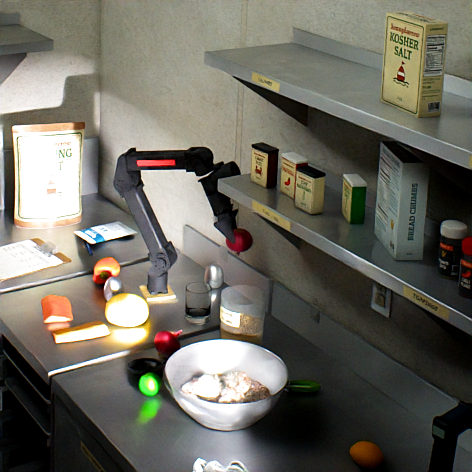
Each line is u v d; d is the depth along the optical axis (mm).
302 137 2890
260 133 3061
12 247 3441
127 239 3556
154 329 2934
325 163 2812
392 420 2528
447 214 2438
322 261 2854
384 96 2276
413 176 2300
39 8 3739
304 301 2920
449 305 2124
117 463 2379
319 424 2499
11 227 3620
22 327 2917
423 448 2418
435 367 2509
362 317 2727
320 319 2854
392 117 2169
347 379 2708
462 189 2322
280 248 3017
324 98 2314
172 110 3487
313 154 2854
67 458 2642
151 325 2957
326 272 2843
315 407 2572
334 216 2585
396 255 2331
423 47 2143
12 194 3796
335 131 2766
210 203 3019
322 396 2622
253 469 2315
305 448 2401
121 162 3077
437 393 2487
